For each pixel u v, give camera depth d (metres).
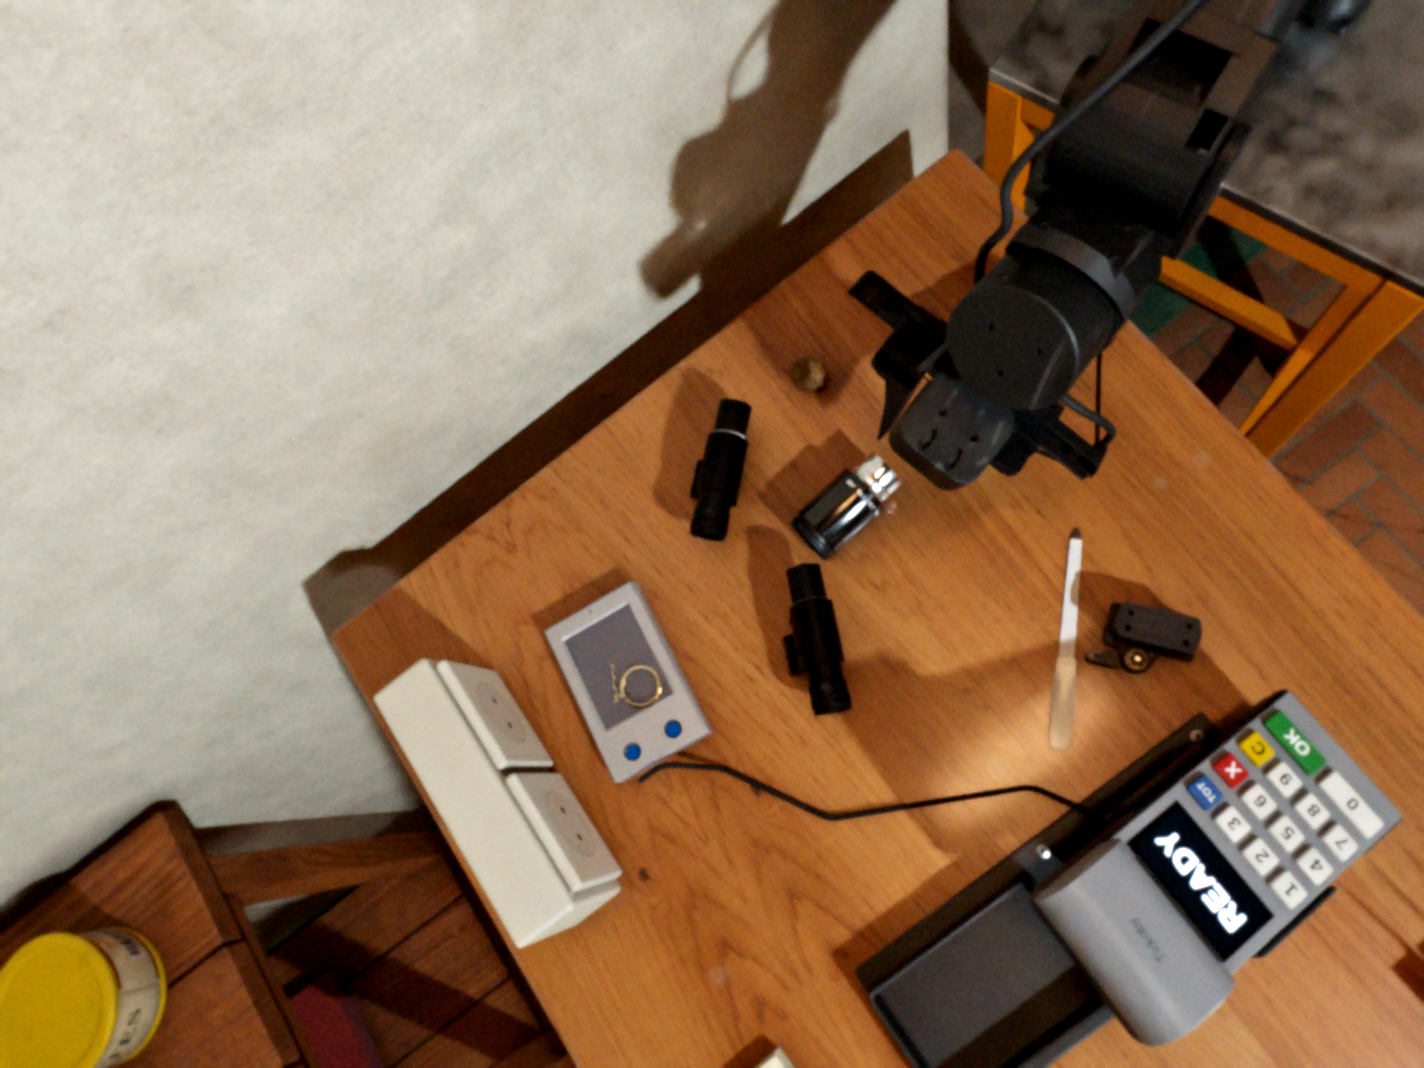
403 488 0.825
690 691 0.722
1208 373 1.606
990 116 0.876
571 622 0.745
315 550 0.820
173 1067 0.924
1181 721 0.659
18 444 0.555
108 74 0.428
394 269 0.621
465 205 0.614
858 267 0.776
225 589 0.787
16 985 0.900
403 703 0.671
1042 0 0.823
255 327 0.591
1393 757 0.629
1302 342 1.439
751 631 0.733
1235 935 0.527
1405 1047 0.596
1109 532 0.694
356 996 1.477
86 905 0.978
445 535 0.931
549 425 0.885
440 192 0.594
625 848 0.719
